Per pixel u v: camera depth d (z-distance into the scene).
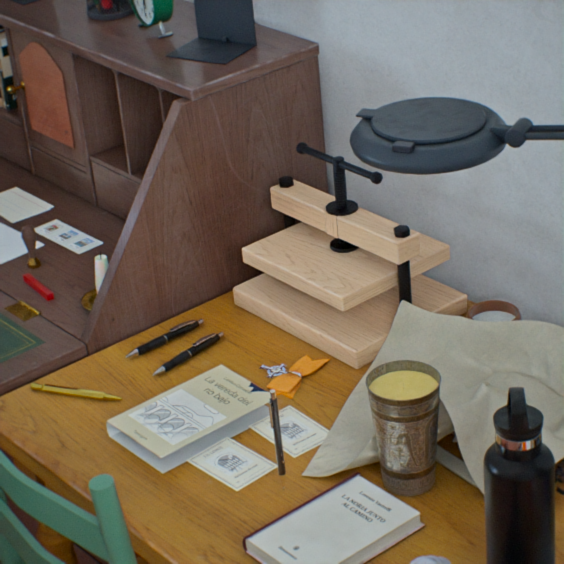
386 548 1.780
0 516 1.964
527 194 2.157
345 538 1.774
